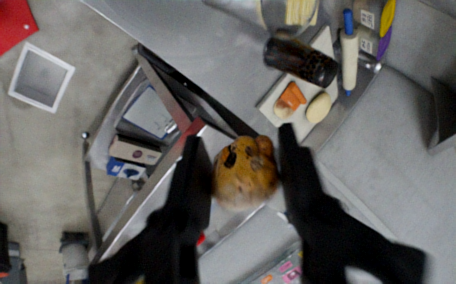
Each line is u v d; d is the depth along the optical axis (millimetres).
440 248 333
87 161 890
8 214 848
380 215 537
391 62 629
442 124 404
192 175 72
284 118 545
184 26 243
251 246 784
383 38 436
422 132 514
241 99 417
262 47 352
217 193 86
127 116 868
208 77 328
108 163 974
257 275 713
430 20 306
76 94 875
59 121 884
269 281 651
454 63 314
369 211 566
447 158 419
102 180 1365
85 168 844
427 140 493
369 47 513
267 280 656
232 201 83
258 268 727
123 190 1336
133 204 434
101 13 167
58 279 1810
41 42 586
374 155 621
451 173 393
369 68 631
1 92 539
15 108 642
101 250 476
